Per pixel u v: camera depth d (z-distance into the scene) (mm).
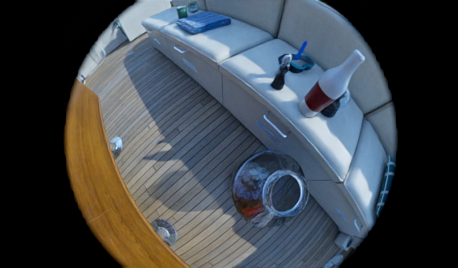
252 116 646
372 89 303
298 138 432
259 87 432
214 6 619
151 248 284
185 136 843
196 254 594
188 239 628
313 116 394
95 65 1214
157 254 280
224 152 818
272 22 494
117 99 944
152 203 688
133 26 1115
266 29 567
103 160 378
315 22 321
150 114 891
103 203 247
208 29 554
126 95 957
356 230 392
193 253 595
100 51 1110
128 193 394
